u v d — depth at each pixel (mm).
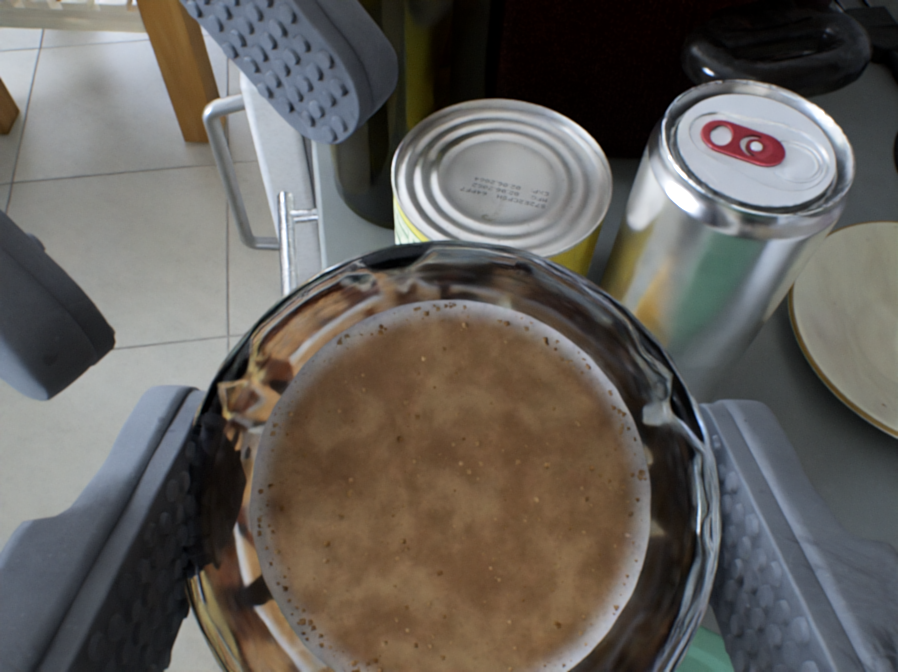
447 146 269
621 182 400
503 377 133
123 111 1709
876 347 343
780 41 320
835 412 330
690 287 221
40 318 86
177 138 1668
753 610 97
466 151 268
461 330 134
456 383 133
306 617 128
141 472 101
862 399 313
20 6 1406
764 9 323
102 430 1291
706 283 217
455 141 270
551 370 133
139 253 1495
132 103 1724
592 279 365
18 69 1775
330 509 130
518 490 130
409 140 270
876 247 360
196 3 124
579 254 253
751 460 107
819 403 332
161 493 100
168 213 1552
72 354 91
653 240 220
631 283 240
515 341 134
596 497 130
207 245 1511
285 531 130
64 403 1316
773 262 206
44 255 88
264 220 1550
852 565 89
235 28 123
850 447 321
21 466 1252
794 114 216
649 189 214
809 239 201
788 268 212
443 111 276
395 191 253
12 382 97
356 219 380
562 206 255
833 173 204
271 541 130
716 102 217
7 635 78
